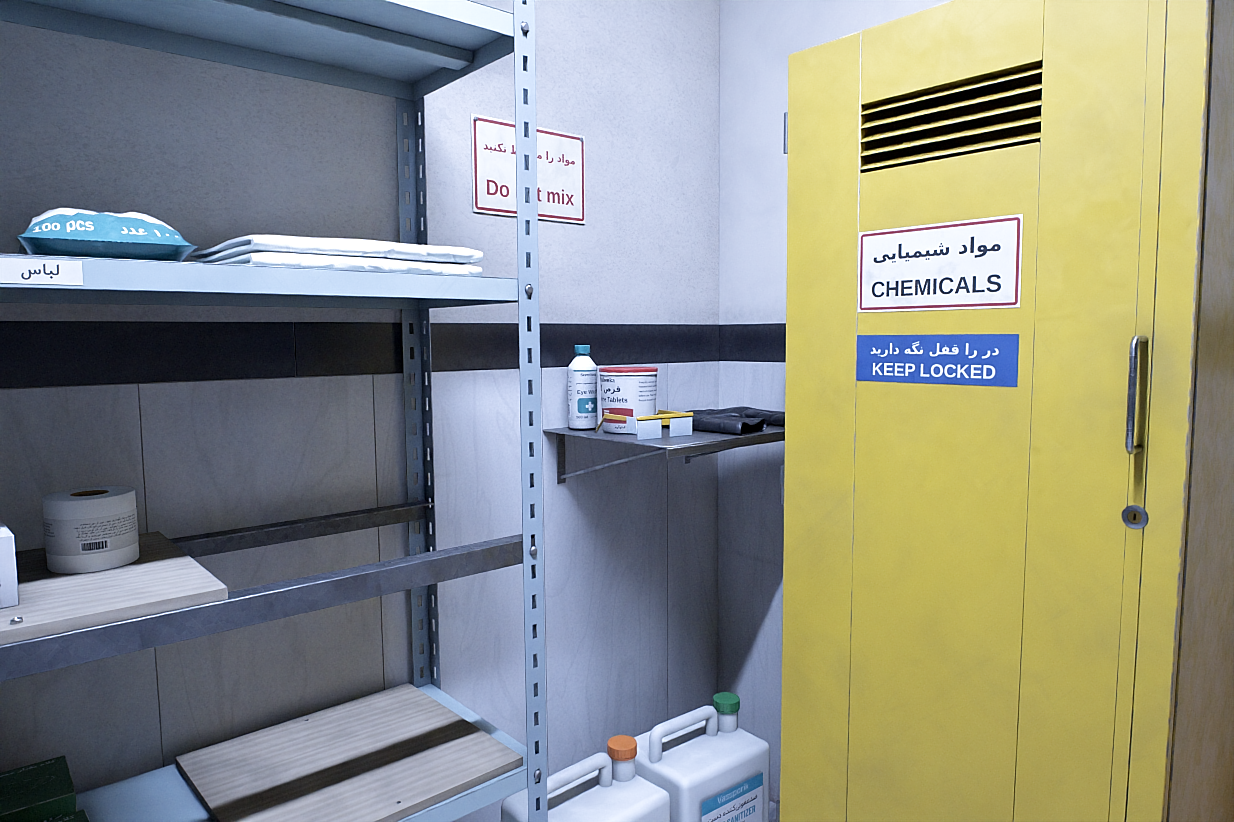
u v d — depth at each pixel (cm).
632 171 194.0
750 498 213.4
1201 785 114.1
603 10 185.1
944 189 118.8
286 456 143.7
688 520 214.6
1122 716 104.8
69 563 104.6
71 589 98.1
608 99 187.7
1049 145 107.3
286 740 137.0
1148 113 98.3
